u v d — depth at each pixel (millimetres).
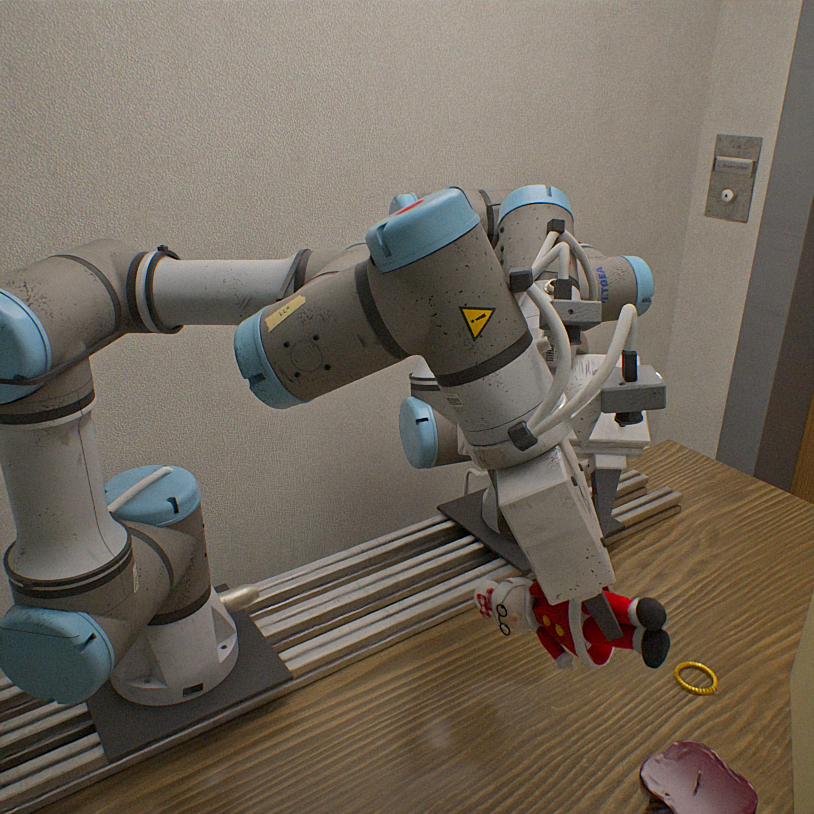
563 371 413
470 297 406
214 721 742
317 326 428
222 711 724
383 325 418
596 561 415
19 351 463
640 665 824
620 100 1319
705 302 1535
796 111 1291
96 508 560
